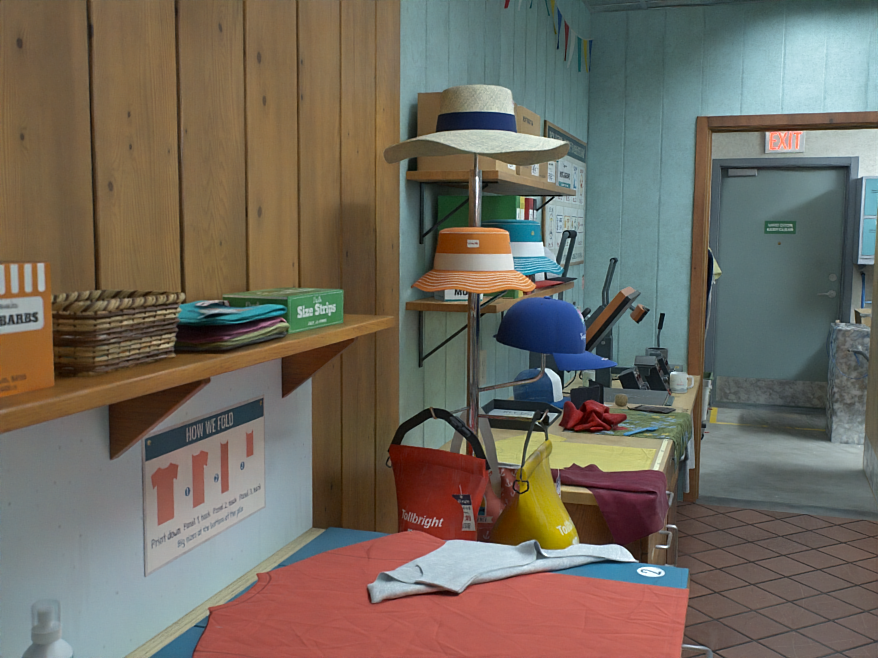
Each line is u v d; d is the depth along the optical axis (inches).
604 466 99.81
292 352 54.35
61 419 45.99
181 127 56.52
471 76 115.77
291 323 57.76
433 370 105.72
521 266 80.79
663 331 202.40
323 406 77.61
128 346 42.42
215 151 60.17
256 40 64.66
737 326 315.54
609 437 114.69
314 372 67.29
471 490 74.52
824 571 162.94
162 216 54.97
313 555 65.56
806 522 190.18
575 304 194.07
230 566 62.24
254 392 64.40
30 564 44.36
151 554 53.44
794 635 136.81
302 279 72.92
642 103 199.19
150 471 53.02
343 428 81.80
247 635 52.21
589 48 194.01
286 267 70.29
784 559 168.53
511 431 117.62
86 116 48.28
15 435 43.09
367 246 85.43
